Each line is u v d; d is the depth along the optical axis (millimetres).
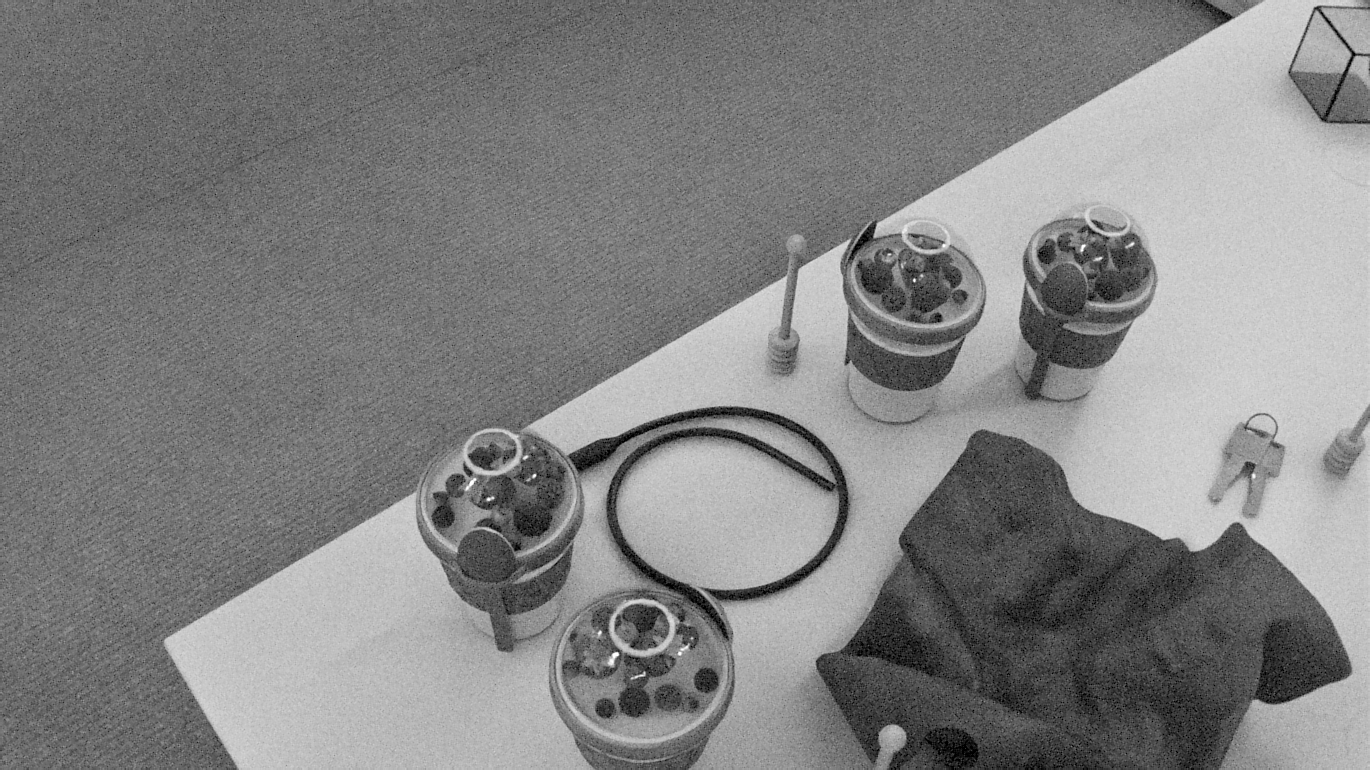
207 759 1389
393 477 1672
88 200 2036
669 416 789
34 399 1741
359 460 1689
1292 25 1149
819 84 2287
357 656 678
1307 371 840
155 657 1474
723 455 779
